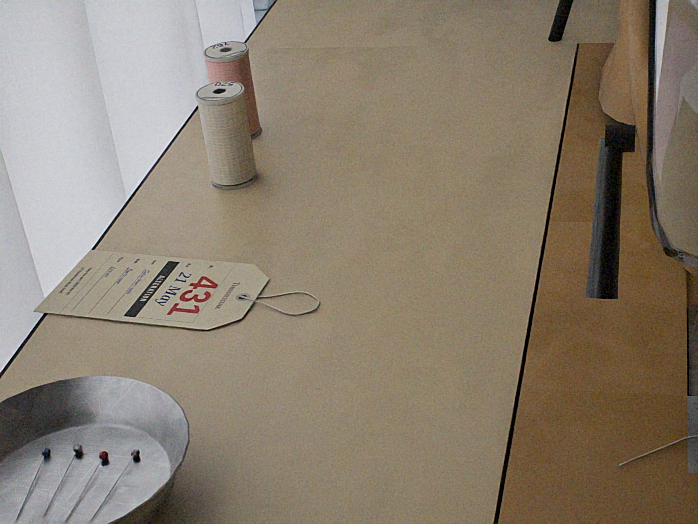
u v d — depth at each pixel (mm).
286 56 892
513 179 701
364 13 948
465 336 578
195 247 674
